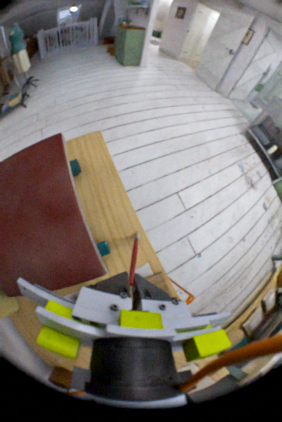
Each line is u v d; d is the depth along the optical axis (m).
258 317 0.566
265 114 1.655
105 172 0.375
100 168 0.377
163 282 0.277
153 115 1.607
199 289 0.933
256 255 1.123
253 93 2.587
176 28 2.089
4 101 1.392
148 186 1.230
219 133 1.722
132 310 0.069
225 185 1.390
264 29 0.609
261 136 1.565
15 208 0.179
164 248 1.048
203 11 1.403
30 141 1.193
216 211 1.250
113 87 1.750
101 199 0.345
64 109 1.442
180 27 1.981
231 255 1.094
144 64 2.163
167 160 1.373
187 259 1.033
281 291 0.662
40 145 0.236
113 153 1.300
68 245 0.181
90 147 0.398
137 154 1.340
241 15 0.666
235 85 1.991
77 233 0.191
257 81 1.965
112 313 0.068
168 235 1.092
